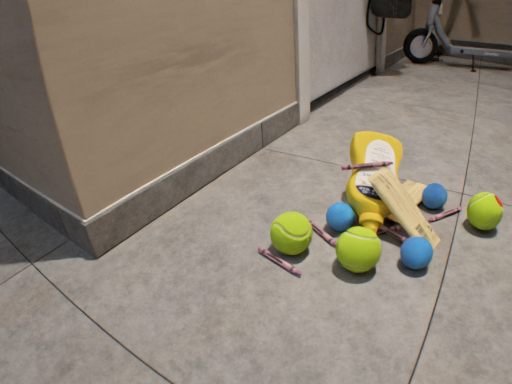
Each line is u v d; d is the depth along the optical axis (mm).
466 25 2081
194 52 650
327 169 798
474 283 453
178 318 449
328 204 670
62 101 456
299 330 421
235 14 718
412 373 348
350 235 482
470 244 528
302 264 528
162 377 370
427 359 360
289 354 391
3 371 360
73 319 446
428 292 452
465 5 2023
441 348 370
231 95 777
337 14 1189
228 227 626
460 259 501
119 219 586
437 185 607
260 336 417
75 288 502
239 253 561
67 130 474
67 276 526
